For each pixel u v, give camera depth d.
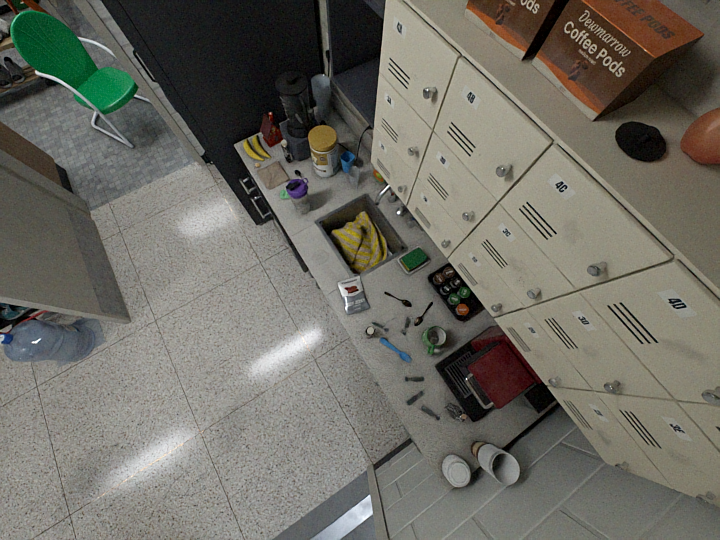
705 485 0.492
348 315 1.228
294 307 2.157
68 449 1.840
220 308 2.151
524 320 0.713
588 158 0.411
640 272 0.410
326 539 1.694
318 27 1.331
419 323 1.211
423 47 0.542
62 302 1.616
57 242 1.841
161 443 1.857
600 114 0.422
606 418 0.632
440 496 1.106
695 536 0.517
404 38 0.571
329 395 1.959
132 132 2.698
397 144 0.805
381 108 0.780
